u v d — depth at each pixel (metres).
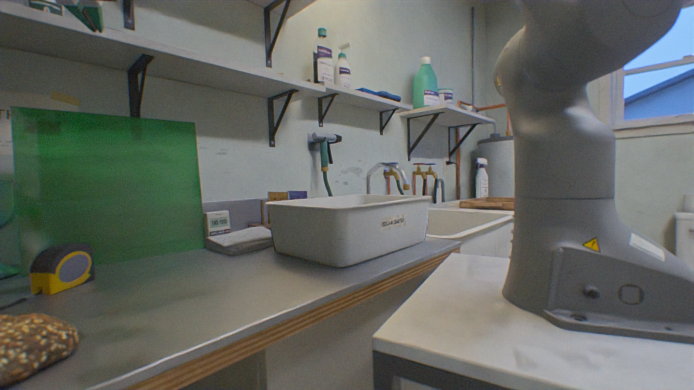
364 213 0.559
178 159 0.720
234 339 0.326
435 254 0.647
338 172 1.324
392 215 0.625
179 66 0.751
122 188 0.646
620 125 1.962
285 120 1.122
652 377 0.257
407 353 0.317
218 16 0.939
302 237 0.593
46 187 0.572
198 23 0.897
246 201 0.999
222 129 0.954
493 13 2.476
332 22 1.283
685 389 0.242
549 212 0.374
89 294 0.449
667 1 0.275
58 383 0.249
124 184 0.649
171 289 0.461
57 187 0.582
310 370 0.455
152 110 0.817
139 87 0.795
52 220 0.571
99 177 0.624
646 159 1.918
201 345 0.302
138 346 0.302
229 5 0.963
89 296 0.441
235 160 0.986
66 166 0.593
